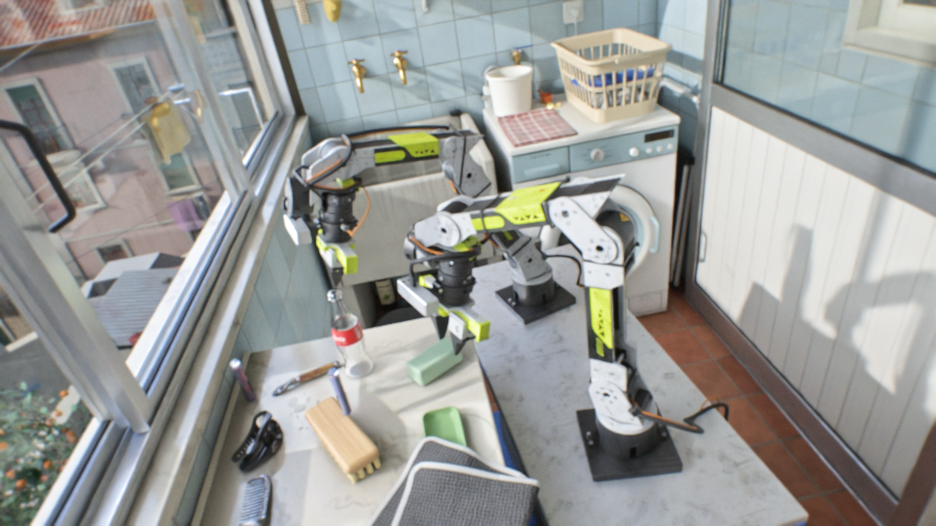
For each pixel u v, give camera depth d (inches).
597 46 91.51
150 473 30.55
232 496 32.81
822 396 65.18
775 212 67.06
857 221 54.38
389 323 98.09
